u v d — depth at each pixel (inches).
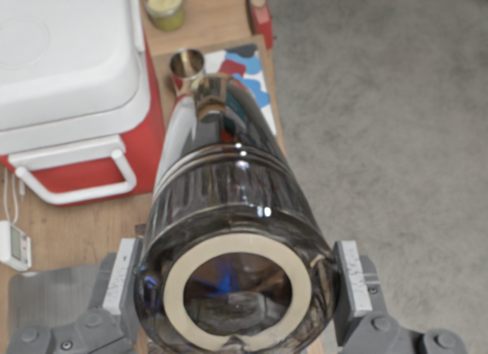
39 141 22.54
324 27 73.05
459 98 68.18
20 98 19.68
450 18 71.24
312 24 73.38
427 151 66.85
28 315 28.21
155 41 37.33
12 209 30.72
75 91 19.66
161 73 31.93
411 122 68.08
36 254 29.84
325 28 72.99
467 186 65.13
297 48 72.68
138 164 26.25
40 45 19.71
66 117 21.14
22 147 22.81
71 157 23.73
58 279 28.53
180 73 29.91
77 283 28.36
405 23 71.81
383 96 69.43
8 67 19.56
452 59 69.68
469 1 71.57
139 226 29.52
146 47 26.79
